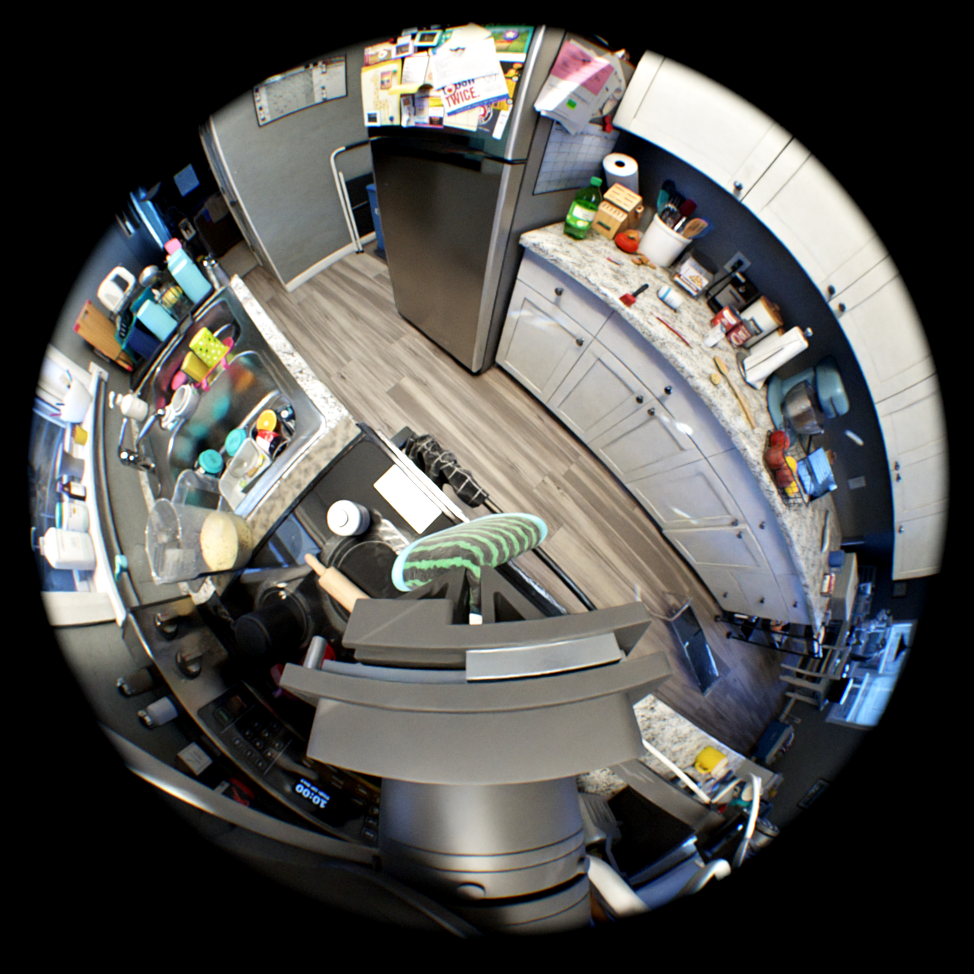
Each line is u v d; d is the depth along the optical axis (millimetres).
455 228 665
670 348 635
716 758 359
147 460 359
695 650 1168
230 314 572
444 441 1445
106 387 244
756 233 388
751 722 1319
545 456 1500
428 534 471
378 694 50
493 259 710
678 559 1500
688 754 426
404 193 609
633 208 564
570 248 669
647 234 659
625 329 734
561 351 1045
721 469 799
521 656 61
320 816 140
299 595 418
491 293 885
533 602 471
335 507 387
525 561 1387
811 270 223
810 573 605
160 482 383
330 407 488
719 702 1342
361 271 1603
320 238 1309
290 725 280
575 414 1309
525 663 59
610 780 399
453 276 887
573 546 1431
